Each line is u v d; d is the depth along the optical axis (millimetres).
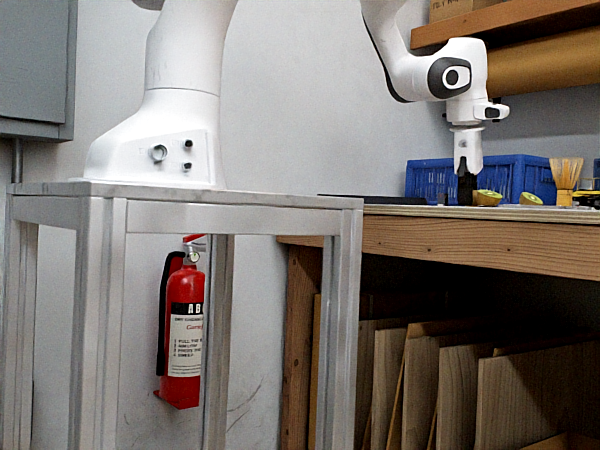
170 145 816
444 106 2065
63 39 1194
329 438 844
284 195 769
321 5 1727
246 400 1632
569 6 1501
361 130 1842
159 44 840
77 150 1336
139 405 1450
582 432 1488
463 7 1833
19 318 921
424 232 1217
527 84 1697
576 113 1795
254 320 1636
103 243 639
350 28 1796
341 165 1800
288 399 1651
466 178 1340
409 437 1410
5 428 910
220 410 1133
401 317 1699
